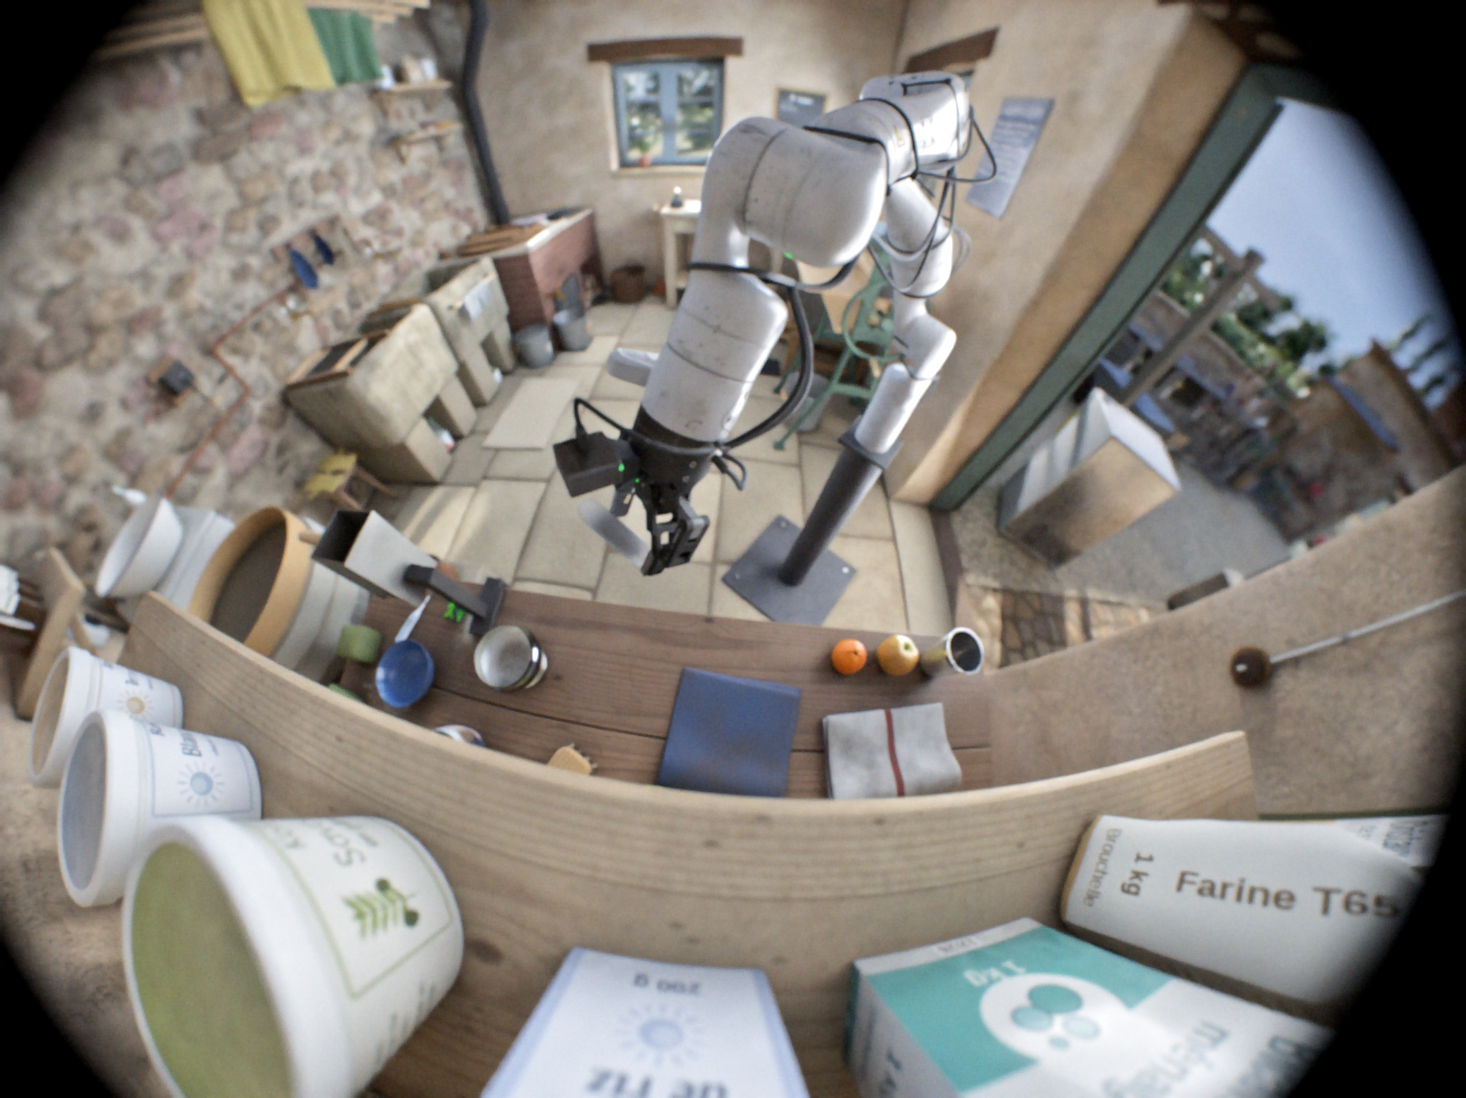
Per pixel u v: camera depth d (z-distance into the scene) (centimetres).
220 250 53.3
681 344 20.0
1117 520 113.1
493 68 115.8
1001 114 55.0
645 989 8.3
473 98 120.1
